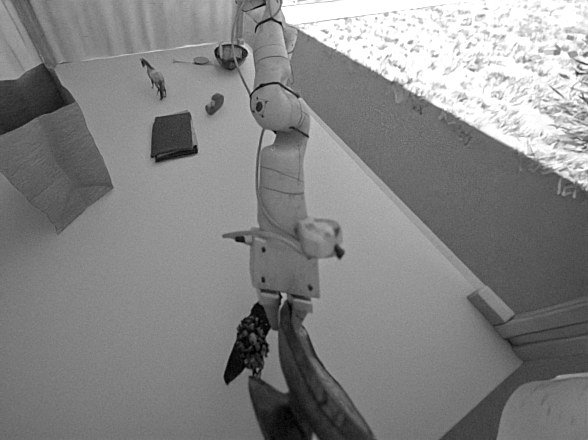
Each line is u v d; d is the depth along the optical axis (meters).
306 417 0.195
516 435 0.292
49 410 0.326
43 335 0.388
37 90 0.584
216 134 0.792
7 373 0.354
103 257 0.484
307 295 0.263
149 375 0.353
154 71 0.954
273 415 0.215
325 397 0.187
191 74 1.146
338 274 0.460
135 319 0.405
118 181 0.637
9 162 0.383
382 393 0.339
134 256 0.485
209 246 0.502
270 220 0.276
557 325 0.324
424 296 0.432
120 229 0.531
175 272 0.462
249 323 0.339
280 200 0.286
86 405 0.330
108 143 0.756
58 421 0.319
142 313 0.411
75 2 1.123
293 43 0.842
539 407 0.294
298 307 0.262
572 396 0.278
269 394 0.233
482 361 0.365
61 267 0.469
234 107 0.920
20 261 0.478
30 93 0.564
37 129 0.418
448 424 0.317
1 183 0.631
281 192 0.291
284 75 0.373
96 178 0.564
